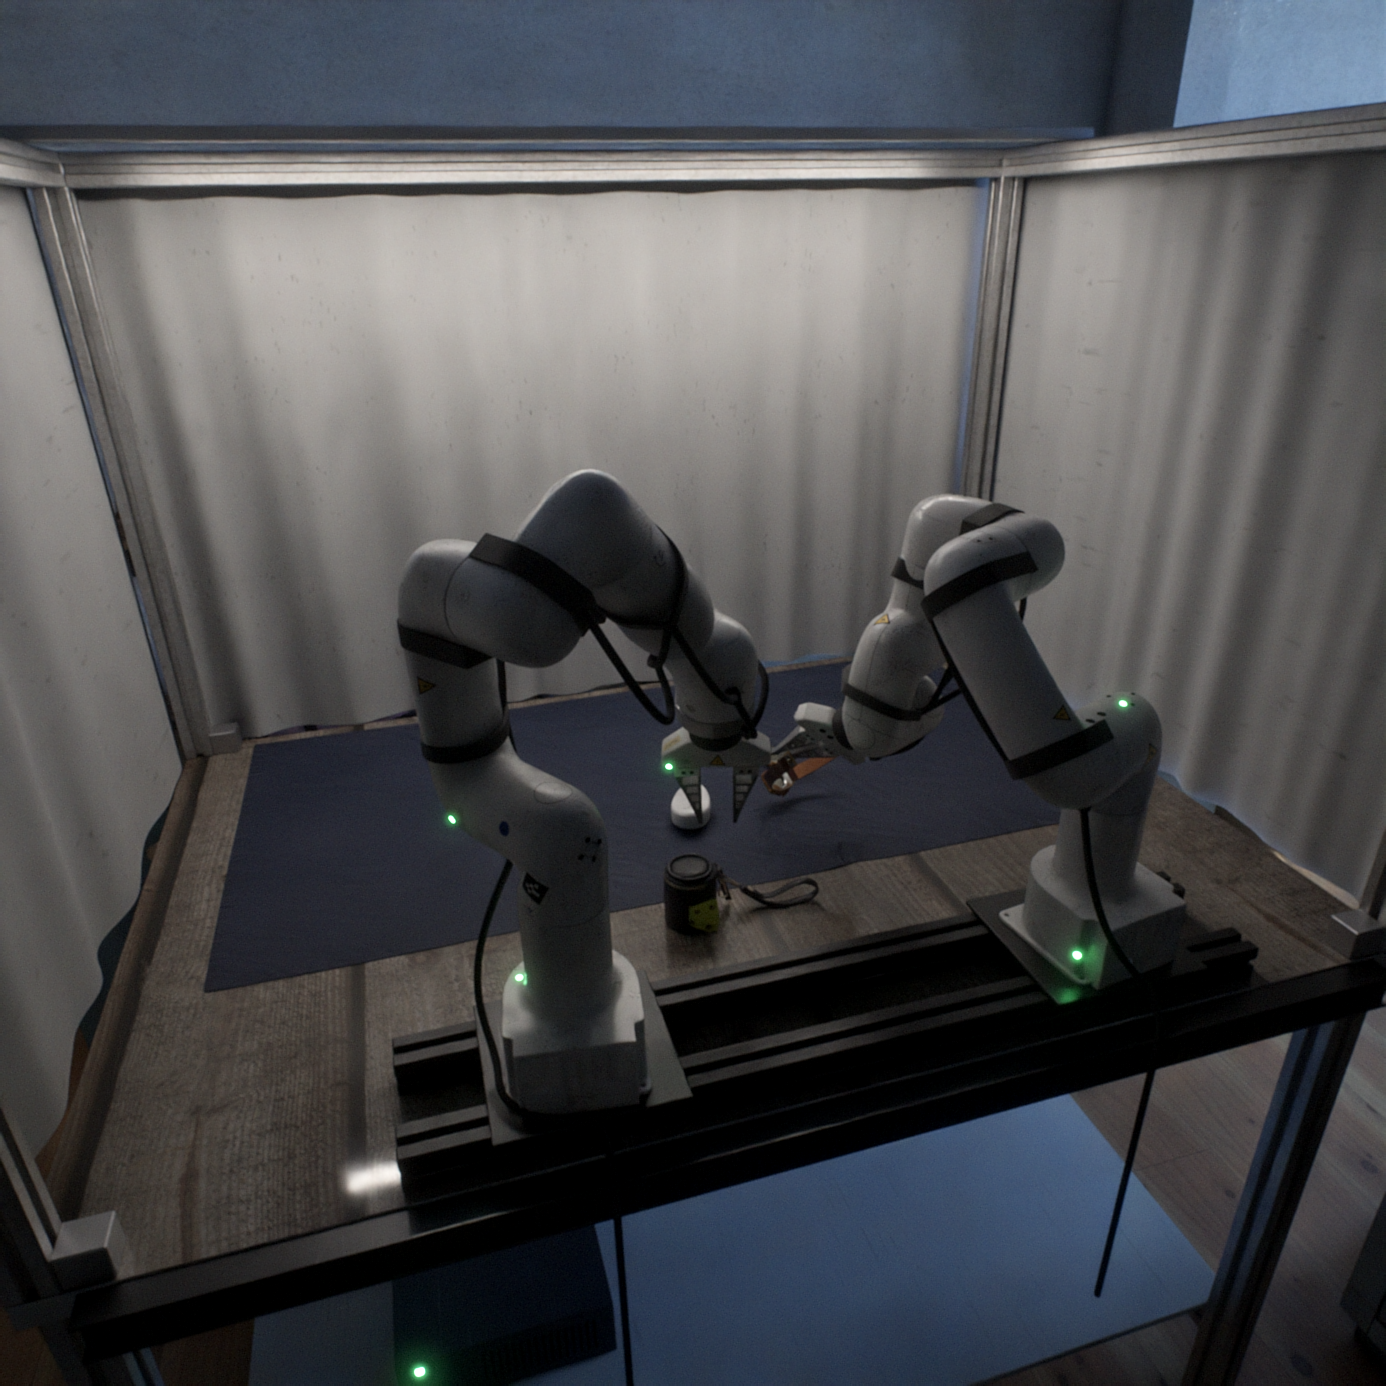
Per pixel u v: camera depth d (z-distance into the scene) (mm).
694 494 1708
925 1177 1655
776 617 1848
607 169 1407
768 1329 1434
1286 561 1233
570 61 1968
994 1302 1463
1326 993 1066
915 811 1400
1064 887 1034
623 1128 906
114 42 1764
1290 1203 1312
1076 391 1555
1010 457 1757
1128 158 1310
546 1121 860
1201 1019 1035
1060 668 1685
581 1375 1381
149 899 1251
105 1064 1004
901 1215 1593
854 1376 1373
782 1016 1046
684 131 1267
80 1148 913
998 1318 1442
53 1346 819
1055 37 2207
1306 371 1162
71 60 1757
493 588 718
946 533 1015
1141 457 1444
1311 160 1119
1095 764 885
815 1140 930
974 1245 1544
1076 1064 993
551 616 716
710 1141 910
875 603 1891
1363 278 1083
